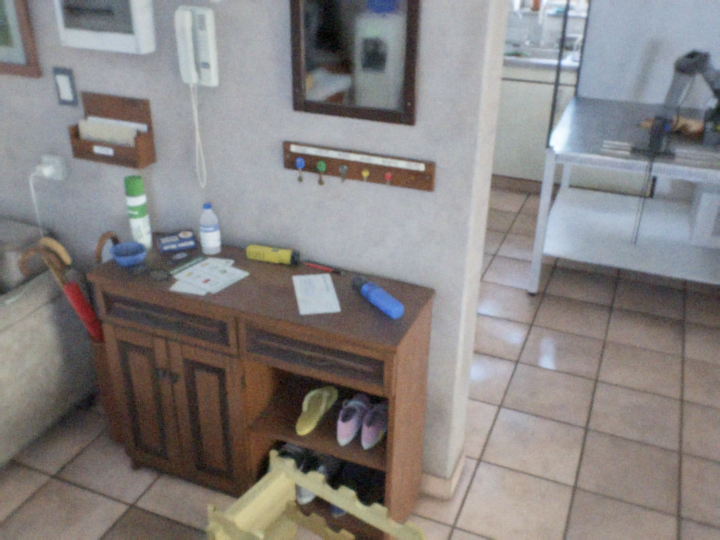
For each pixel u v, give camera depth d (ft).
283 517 6.465
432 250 6.659
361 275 6.690
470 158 6.129
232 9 6.402
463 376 7.388
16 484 8.035
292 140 6.740
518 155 15.794
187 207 7.593
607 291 12.179
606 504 7.874
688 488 8.105
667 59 12.951
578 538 7.450
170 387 7.264
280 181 6.991
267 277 6.933
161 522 7.573
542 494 7.996
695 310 11.646
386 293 6.356
